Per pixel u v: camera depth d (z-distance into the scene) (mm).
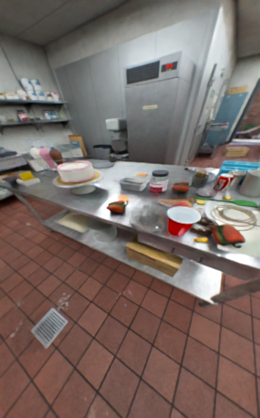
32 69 2412
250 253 408
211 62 1851
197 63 1714
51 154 947
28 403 655
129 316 913
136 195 763
